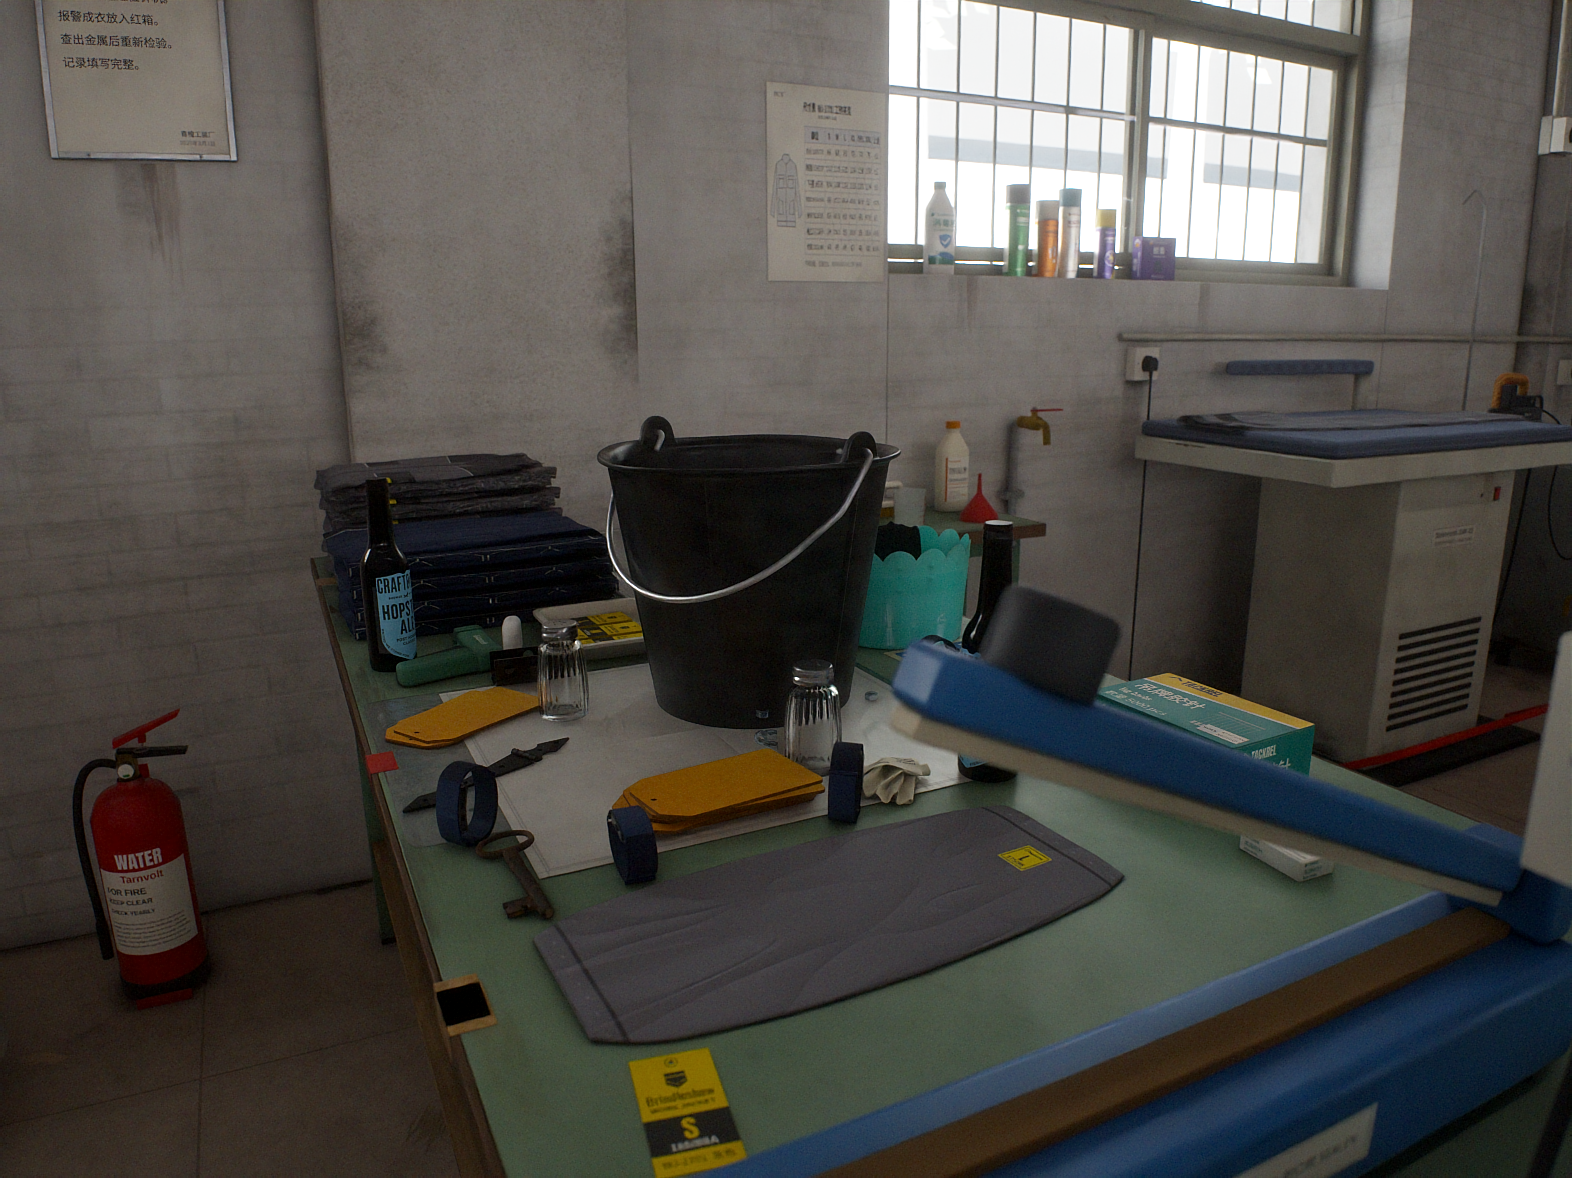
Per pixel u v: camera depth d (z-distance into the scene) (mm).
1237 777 416
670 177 2236
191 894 1867
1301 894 746
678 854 819
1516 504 3482
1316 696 2824
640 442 1180
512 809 894
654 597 1044
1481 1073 506
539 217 2023
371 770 975
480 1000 637
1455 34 3213
